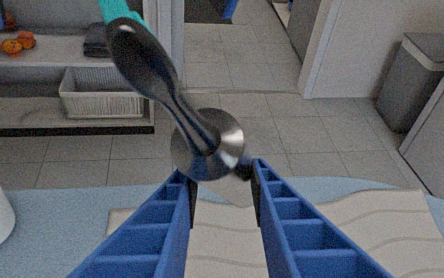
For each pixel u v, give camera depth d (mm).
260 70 2453
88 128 1769
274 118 2078
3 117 1663
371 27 1987
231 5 119
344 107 2242
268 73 2437
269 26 2988
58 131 1753
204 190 533
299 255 72
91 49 1507
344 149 1949
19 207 476
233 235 480
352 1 1859
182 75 2184
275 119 2072
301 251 74
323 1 1930
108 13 52
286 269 70
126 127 1803
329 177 582
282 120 2073
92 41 1482
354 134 2055
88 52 1498
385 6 1909
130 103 1688
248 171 132
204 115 109
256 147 1879
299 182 566
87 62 1496
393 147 2007
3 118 1658
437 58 1760
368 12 1919
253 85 2307
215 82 2283
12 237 444
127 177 1633
